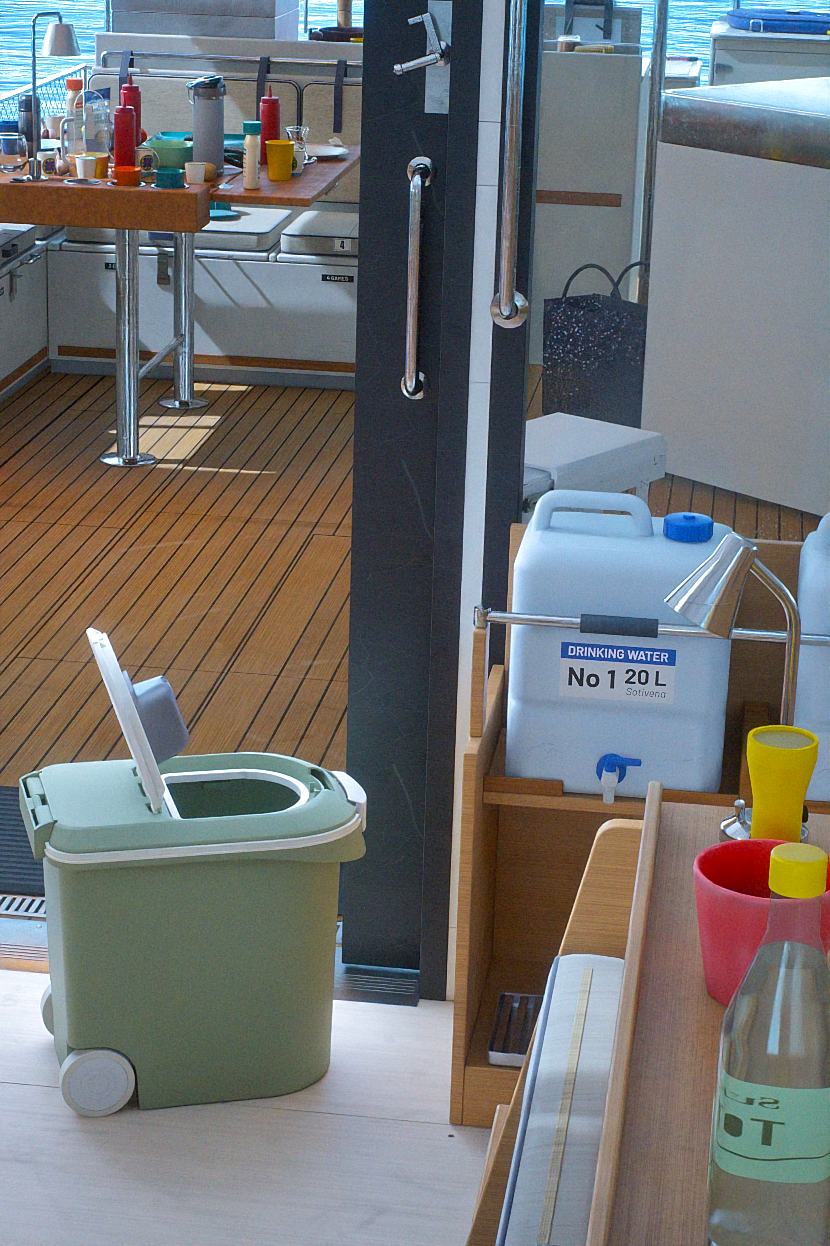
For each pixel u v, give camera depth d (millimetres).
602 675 3369
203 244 7544
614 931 2188
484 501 3594
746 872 1846
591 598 3339
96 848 3336
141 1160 3371
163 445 6952
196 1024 3473
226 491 6525
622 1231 1518
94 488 6516
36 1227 3208
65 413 7265
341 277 7503
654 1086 1689
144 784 3412
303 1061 3548
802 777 1878
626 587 3328
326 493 6535
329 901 3510
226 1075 3509
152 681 3436
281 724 4936
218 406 7398
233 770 3593
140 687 3433
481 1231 2295
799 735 1907
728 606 1991
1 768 4677
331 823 3432
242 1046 3501
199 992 3458
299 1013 3517
